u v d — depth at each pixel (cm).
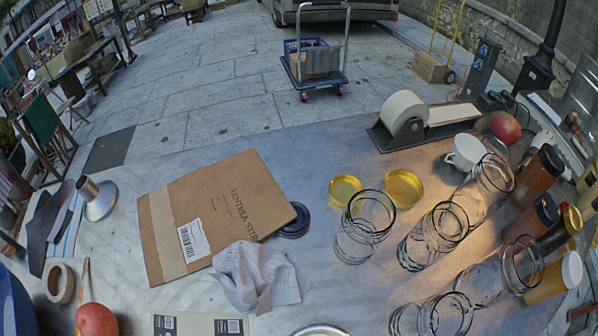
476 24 249.8
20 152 154.9
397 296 28.8
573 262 12.4
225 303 30.0
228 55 294.0
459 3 263.8
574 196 30.7
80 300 24.9
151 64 318.1
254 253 30.6
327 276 32.4
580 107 49.1
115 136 197.4
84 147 191.6
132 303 28.5
